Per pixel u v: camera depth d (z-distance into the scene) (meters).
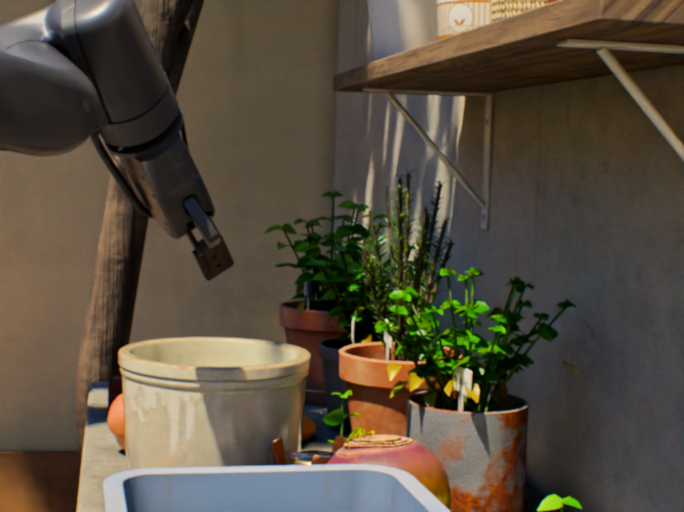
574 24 0.791
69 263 2.670
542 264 1.397
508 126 1.525
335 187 2.718
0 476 2.672
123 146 1.069
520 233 1.475
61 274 2.669
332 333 1.814
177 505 0.955
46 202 2.649
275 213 2.740
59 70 0.932
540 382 1.397
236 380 1.275
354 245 1.840
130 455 1.339
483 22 1.230
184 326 2.727
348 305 1.691
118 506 0.856
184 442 1.285
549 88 1.381
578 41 0.860
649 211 1.116
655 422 1.095
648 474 1.106
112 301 2.110
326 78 2.733
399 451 1.103
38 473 2.686
